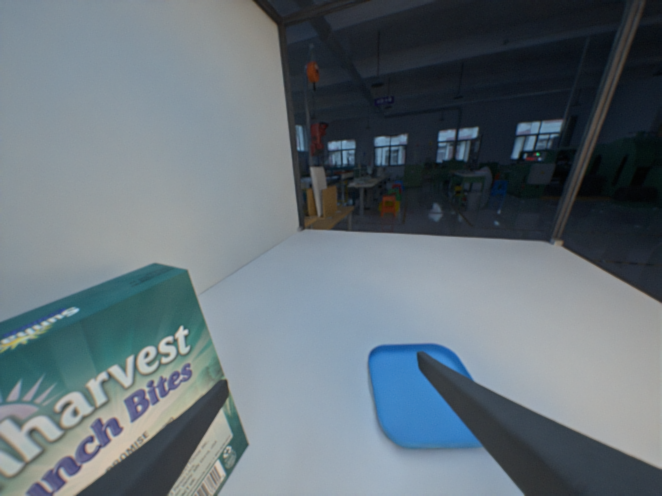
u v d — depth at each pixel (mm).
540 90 8646
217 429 251
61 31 384
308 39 4194
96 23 426
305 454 297
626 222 3538
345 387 385
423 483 263
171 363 193
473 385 69
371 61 6052
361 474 274
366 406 353
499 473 267
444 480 264
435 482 263
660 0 4028
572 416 319
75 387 137
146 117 525
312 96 9104
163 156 569
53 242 398
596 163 5800
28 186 365
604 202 4975
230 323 565
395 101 10556
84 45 413
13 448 116
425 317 544
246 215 892
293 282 749
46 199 386
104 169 459
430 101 10066
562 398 344
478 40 5141
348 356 447
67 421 135
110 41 449
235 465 287
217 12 684
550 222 3770
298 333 518
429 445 283
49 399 127
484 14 4417
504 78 7060
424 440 303
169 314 187
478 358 424
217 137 726
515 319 518
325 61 6092
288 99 1085
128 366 163
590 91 9258
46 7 365
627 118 8271
